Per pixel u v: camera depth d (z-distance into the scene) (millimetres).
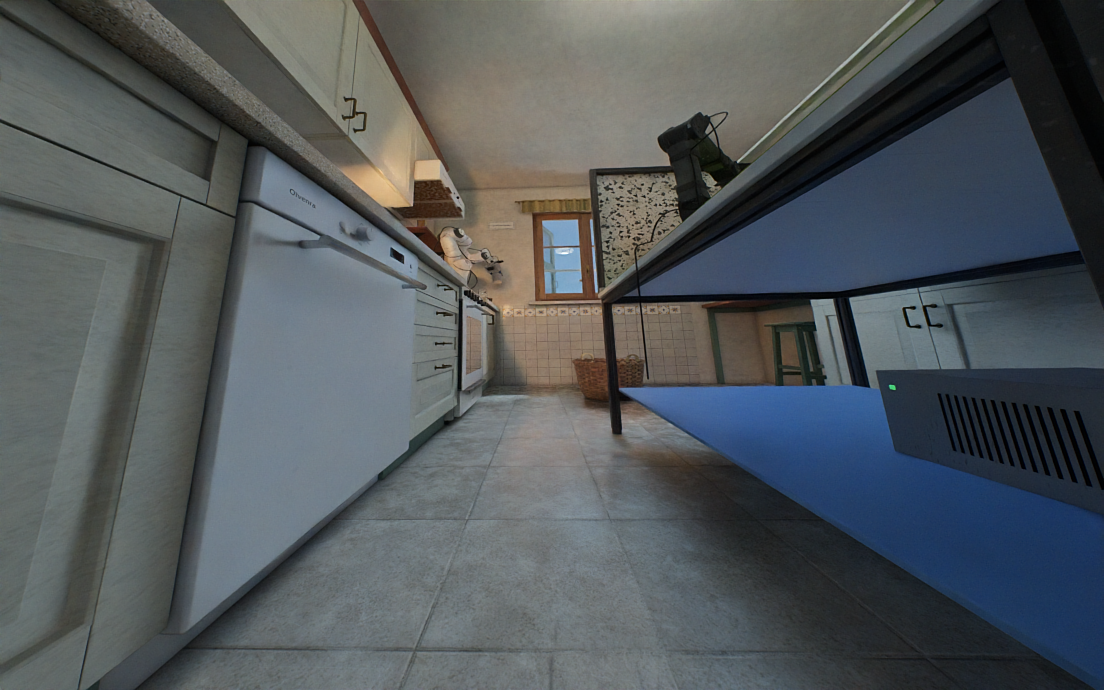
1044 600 243
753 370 2830
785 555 565
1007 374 494
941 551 300
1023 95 183
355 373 662
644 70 1867
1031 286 969
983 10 198
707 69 1868
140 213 320
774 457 545
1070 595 247
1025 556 292
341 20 1137
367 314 717
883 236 640
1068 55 173
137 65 321
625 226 1544
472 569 543
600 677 365
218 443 376
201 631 431
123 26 289
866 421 768
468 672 373
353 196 627
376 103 1362
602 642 407
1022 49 183
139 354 317
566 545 603
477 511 730
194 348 365
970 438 464
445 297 1381
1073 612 232
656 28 1617
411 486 865
